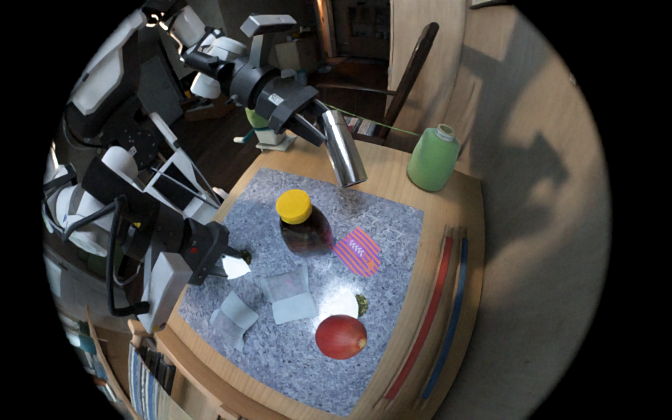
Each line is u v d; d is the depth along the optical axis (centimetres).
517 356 7.8
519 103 15.9
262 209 38.3
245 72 18.7
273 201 39.0
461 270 26.4
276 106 21.8
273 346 24.7
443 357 19.4
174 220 17.1
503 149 25.7
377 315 26.0
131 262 117.1
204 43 22.3
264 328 26.3
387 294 27.5
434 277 27.3
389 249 31.3
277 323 26.4
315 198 38.2
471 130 45.4
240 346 24.2
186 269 11.2
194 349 23.6
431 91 76.2
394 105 45.9
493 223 27.9
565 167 6.8
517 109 17.3
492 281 22.6
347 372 21.6
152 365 15.4
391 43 60.2
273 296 27.9
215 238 23.1
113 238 6.0
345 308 23.6
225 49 16.6
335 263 31.2
